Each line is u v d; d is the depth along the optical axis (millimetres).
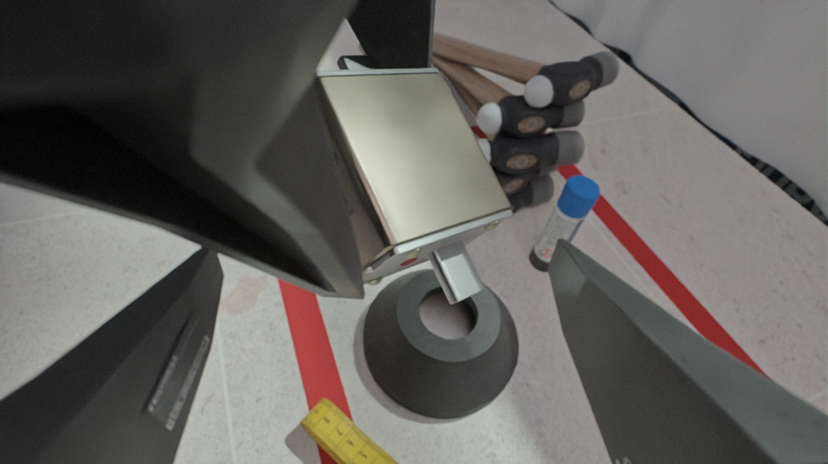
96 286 329
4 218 358
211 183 70
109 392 61
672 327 75
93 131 62
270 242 84
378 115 112
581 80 348
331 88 107
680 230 440
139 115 59
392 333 292
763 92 511
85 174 60
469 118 524
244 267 354
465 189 117
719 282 402
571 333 96
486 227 121
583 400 315
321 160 60
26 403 56
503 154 363
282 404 289
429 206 108
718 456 62
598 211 444
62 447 53
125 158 65
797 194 631
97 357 63
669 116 579
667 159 516
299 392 296
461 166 120
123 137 64
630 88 615
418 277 315
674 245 426
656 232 435
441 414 288
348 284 88
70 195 58
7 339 296
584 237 419
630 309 79
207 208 74
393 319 295
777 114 505
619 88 612
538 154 364
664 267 406
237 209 75
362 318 337
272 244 84
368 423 288
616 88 611
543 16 740
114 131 63
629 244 419
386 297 318
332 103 106
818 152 486
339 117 105
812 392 340
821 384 345
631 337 77
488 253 393
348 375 307
